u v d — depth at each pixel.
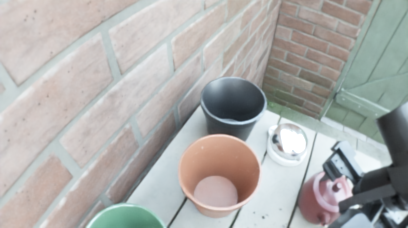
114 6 0.215
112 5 0.212
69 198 0.261
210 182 0.402
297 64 1.276
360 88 1.117
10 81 0.147
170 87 0.404
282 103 1.549
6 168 0.163
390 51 0.892
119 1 0.218
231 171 0.386
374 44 0.923
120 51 0.254
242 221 0.358
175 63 0.382
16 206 0.185
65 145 0.230
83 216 0.305
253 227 0.351
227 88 0.443
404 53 0.853
